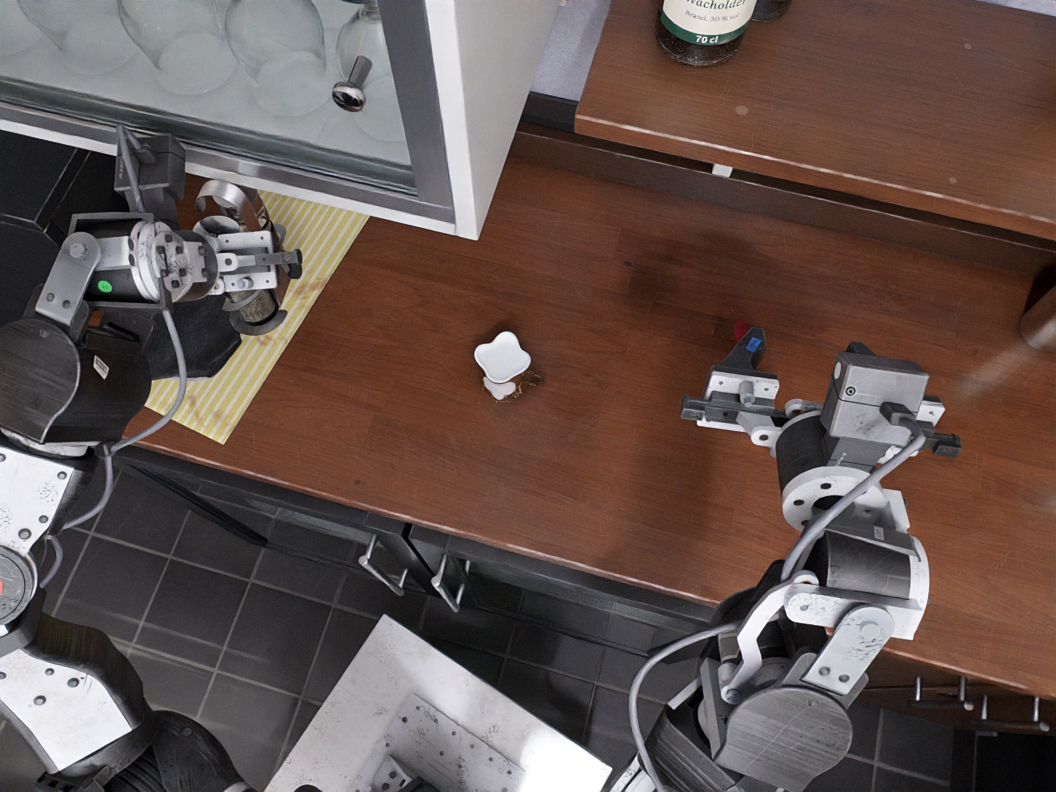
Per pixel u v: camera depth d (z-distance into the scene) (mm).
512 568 975
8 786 1649
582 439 969
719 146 675
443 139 551
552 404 986
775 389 495
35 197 975
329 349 1016
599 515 935
